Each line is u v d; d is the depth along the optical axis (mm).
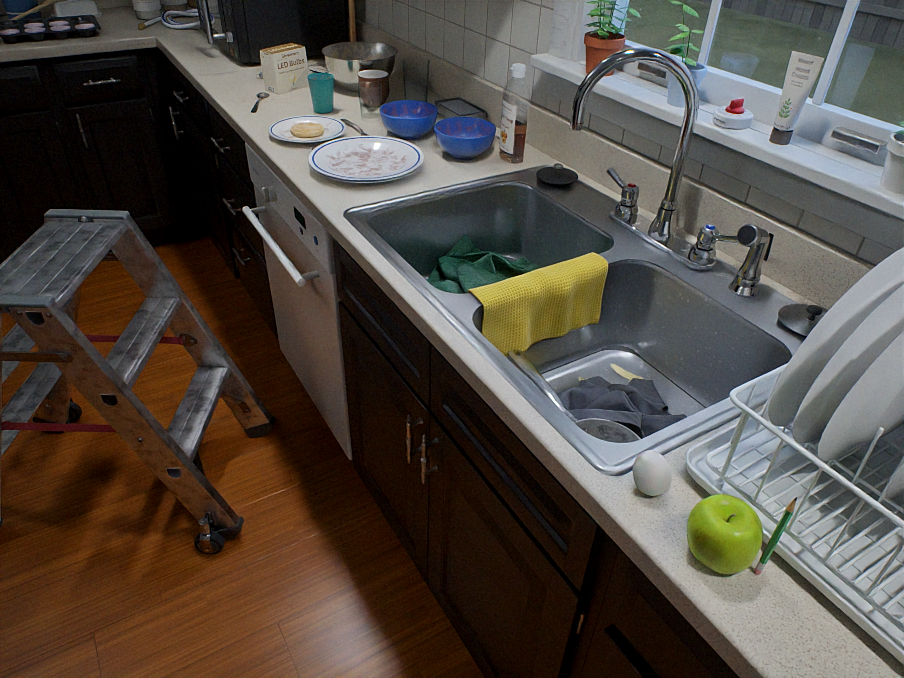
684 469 828
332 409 1878
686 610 699
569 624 977
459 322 1062
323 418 2183
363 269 1260
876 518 762
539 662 1115
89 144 2613
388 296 1187
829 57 1070
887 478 777
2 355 1403
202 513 1722
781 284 1188
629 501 785
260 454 2049
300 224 1590
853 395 654
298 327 1948
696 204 1299
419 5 2005
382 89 1882
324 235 1452
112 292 2748
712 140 1178
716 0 1213
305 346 1941
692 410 1207
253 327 2578
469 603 1341
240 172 1998
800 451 671
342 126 1730
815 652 642
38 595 1653
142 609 1630
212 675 1506
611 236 1315
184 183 2905
